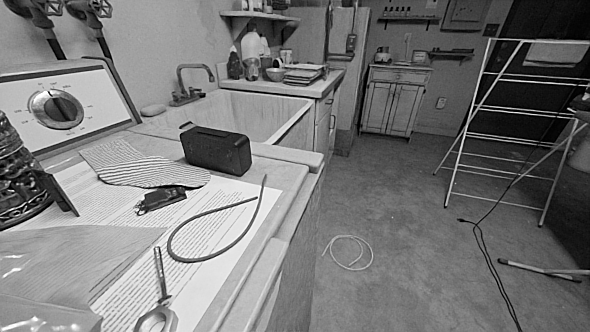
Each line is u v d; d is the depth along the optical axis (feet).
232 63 4.105
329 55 6.102
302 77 3.890
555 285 3.947
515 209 5.636
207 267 0.849
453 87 8.612
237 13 3.816
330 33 6.047
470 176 6.888
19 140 1.012
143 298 0.748
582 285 3.958
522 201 5.913
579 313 3.558
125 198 1.175
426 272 4.105
